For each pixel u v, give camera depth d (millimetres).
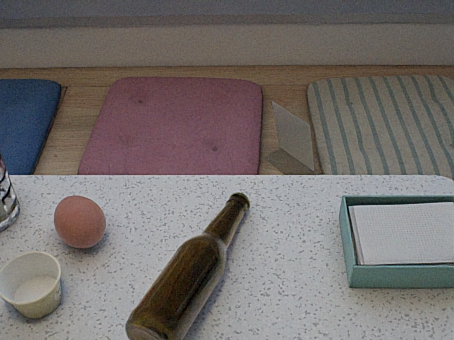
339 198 723
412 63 1446
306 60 1450
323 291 624
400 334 583
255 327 594
